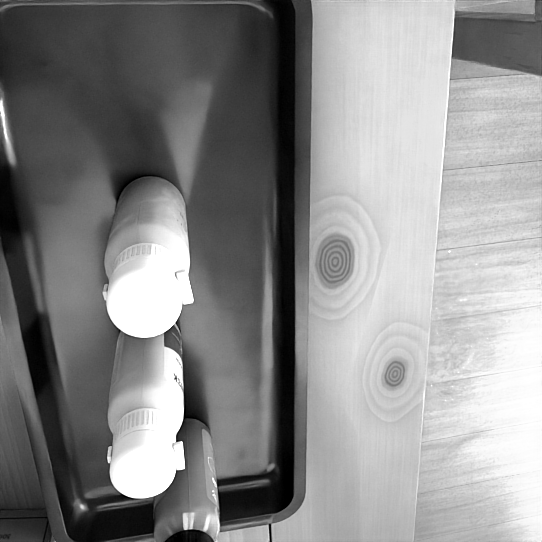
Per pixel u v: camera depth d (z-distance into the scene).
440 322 1.353
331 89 0.312
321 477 0.425
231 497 0.399
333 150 0.326
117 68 0.283
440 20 0.309
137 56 0.283
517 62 0.376
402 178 0.342
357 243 0.353
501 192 1.245
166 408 0.273
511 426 1.538
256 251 0.338
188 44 0.285
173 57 0.287
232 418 0.383
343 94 0.315
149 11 0.276
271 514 0.389
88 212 0.309
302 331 0.335
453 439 1.514
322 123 0.319
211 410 0.377
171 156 0.306
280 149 0.311
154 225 0.242
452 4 0.307
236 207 0.324
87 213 0.309
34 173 0.296
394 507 0.454
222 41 0.288
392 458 0.432
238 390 0.375
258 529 0.434
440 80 0.322
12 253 0.292
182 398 0.290
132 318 0.216
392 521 0.460
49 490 0.345
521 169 1.232
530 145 1.213
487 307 1.362
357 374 0.394
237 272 0.341
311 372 0.385
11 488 0.375
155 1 0.274
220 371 0.366
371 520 0.454
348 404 0.403
